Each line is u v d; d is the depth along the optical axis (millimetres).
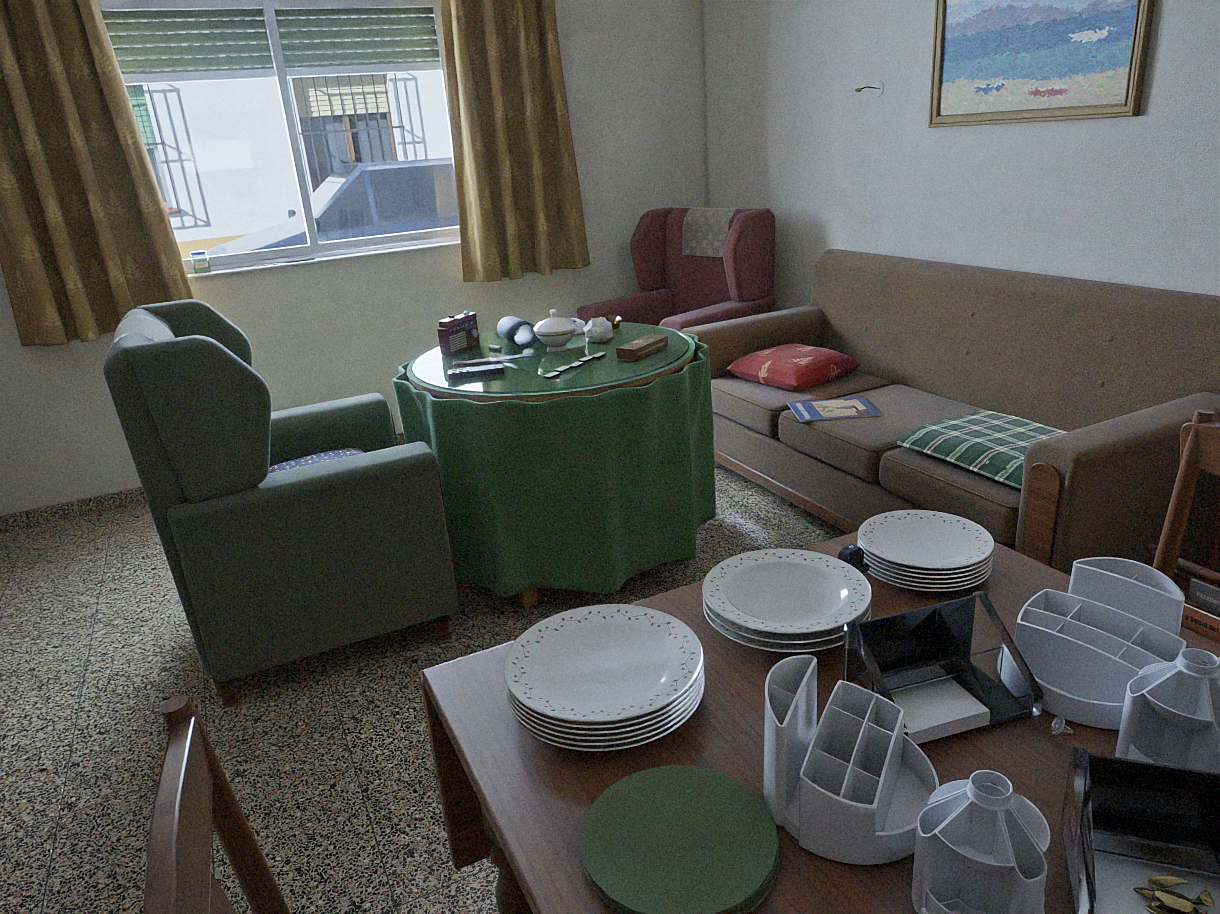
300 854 1840
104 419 3695
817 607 1145
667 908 739
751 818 827
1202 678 801
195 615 2231
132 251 3519
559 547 2563
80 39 3194
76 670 2591
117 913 1730
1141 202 2551
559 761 949
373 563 2373
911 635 1009
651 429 2499
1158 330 2429
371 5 3769
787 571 1212
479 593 2849
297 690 2408
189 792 705
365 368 4121
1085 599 1011
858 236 3669
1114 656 960
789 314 3667
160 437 2067
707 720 995
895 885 764
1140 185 2543
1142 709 838
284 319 3894
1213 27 2278
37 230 3326
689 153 4531
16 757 2222
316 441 2809
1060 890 747
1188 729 823
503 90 3972
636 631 1096
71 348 3563
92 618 2887
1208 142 2351
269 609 2283
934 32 3053
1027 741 923
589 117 4236
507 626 2642
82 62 3220
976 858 660
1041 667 1005
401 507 2360
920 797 853
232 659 2279
